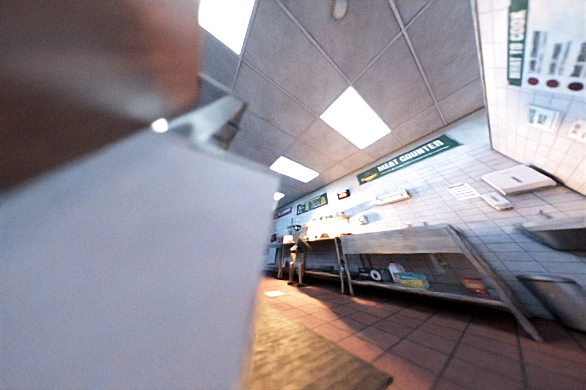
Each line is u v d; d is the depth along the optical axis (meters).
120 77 0.150
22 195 0.143
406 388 0.458
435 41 1.340
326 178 3.690
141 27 0.142
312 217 3.800
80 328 0.122
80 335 0.121
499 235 1.323
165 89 0.216
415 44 1.361
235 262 0.221
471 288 1.043
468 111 1.975
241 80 1.654
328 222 3.191
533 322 0.946
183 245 0.195
